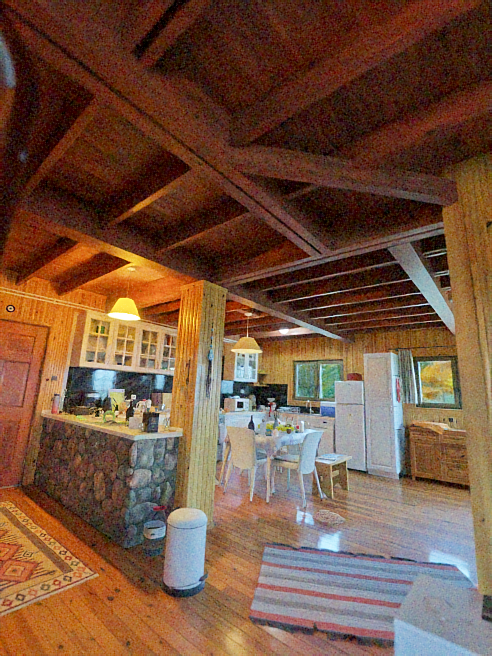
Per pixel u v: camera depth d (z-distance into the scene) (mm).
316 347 7074
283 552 2546
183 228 2644
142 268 3747
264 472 4734
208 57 1322
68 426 3556
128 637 1585
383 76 1363
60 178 2158
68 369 4431
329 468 4062
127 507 2568
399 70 1333
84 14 1031
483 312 1624
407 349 5832
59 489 3446
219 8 1143
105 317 4579
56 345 4342
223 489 4157
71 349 4491
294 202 2065
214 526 2995
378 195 2185
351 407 5708
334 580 2176
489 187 1708
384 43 1088
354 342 6511
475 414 1554
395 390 5455
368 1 1097
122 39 1112
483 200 1717
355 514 3462
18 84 611
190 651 1519
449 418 5164
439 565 2420
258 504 3653
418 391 5611
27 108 631
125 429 2947
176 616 1759
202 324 3150
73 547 2454
